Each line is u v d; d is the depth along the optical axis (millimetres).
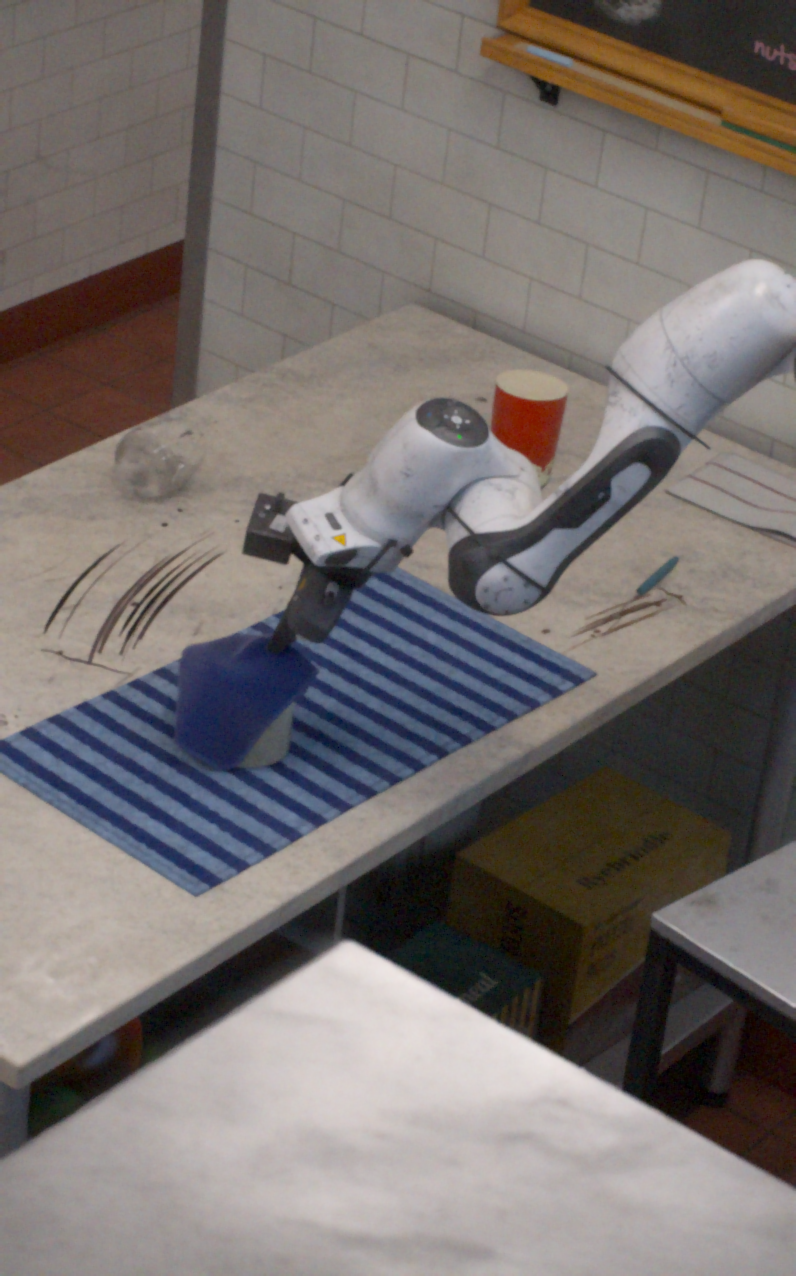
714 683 4370
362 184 4439
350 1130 1345
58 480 3927
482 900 4172
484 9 4212
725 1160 1353
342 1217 1301
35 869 3270
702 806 4458
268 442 4059
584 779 4344
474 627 3731
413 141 4359
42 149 5967
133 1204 1295
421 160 4362
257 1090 1360
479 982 4038
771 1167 4414
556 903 4105
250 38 4470
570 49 4124
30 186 5982
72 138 6019
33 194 5997
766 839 4274
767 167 4033
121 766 3427
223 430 4073
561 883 4142
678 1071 4565
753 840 4284
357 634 3693
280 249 4572
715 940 3366
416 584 3797
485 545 3189
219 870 3292
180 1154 1322
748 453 4159
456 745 3523
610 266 4232
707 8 3998
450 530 3246
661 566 3877
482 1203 1316
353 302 4524
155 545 3822
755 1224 1322
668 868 4193
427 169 4361
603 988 4179
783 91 3973
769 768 4225
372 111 4384
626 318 4246
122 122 6111
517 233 4306
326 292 4548
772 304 3102
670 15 4034
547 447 3991
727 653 4339
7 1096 3127
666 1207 1325
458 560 3203
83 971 3141
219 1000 3671
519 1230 1305
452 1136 1348
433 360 4290
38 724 3478
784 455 4169
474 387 4237
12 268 6034
